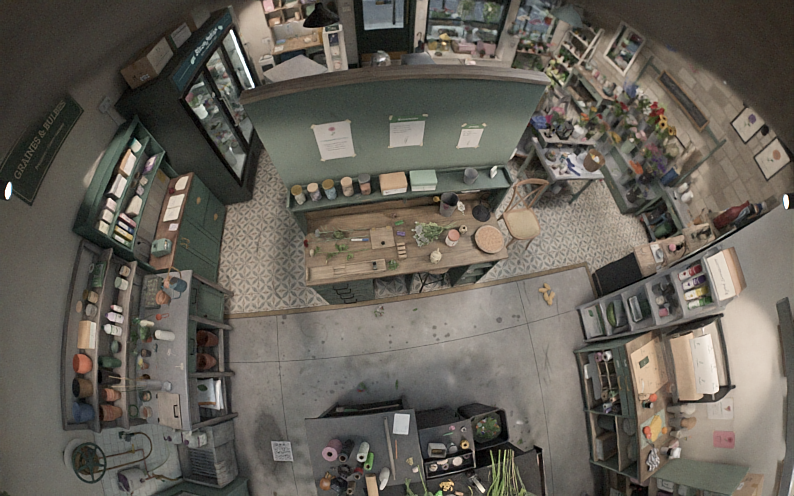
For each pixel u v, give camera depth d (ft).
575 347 8.476
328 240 6.883
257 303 9.176
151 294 6.178
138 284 6.088
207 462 5.931
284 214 10.693
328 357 8.487
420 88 4.033
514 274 9.693
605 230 10.541
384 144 5.209
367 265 6.655
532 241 10.261
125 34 0.254
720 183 6.112
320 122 4.409
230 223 10.536
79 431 2.551
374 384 8.153
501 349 8.579
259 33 11.429
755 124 3.500
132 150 5.753
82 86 3.357
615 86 10.688
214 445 5.885
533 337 8.711
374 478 4.548
